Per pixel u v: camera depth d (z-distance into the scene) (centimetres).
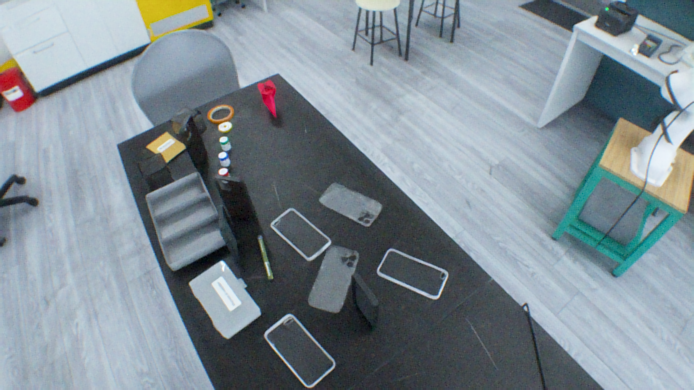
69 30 253.4
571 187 201.4
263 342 80.2
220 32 326.5
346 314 84.4
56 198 203.3
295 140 121.7
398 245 95.9
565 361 74.8
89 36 266.3
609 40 167.7
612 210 159.7
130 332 152.3
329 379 75.0
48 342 146.9
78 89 279.6
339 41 306.6
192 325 82.5
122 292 164.9
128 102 262.7
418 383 73.9
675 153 128.4
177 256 94.1
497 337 79.5
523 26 326.7
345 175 111.5
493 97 254.7
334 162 115.0
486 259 174.3
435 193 200.8
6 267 171.7
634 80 214.3
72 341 148.0
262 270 91.9
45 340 147.4
